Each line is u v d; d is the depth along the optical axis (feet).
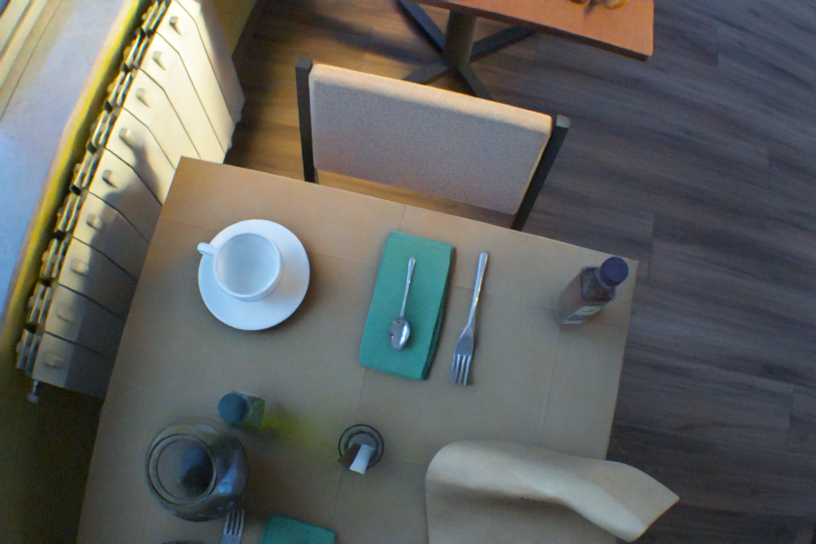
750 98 6.428
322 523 2.915
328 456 2.992
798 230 6.070
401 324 3.105
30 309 3.332
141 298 3.132
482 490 2.609
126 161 3.641
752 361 5.712
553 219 5.961
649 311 5.789
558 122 3.103
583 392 3.110
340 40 6.336
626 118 6.260
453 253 3.252
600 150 6.156
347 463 2.693
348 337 3.131
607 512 2.286
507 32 6.280
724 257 5.952
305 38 6.329
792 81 6.544
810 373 5.704
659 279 5.867
